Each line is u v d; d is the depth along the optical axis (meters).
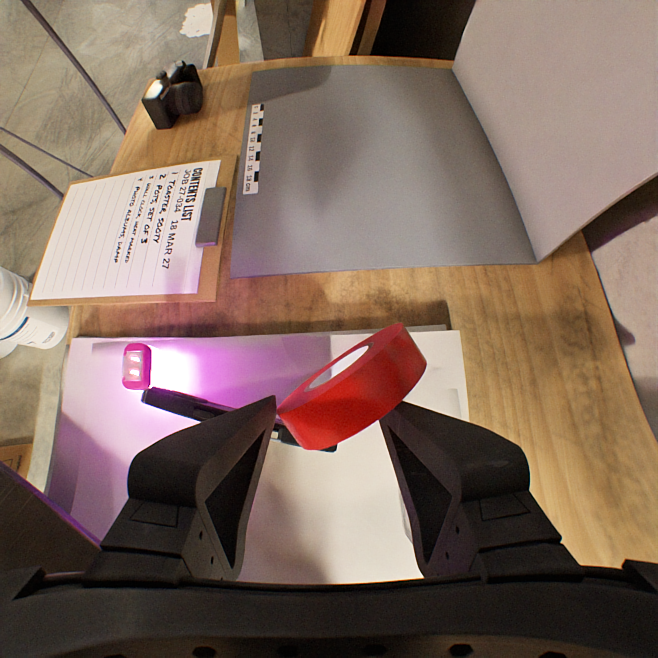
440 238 0.370
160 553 0.051
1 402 1.141
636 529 0.264
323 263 0.361
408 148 0.419
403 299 0.352
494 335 0.337
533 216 0.353
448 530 0.066
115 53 2.007
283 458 0.274
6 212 1.499
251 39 1.980
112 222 0.392
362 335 0.310
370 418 0.106
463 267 0.364
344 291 0.356
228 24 1.478
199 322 0.348
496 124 0.397
